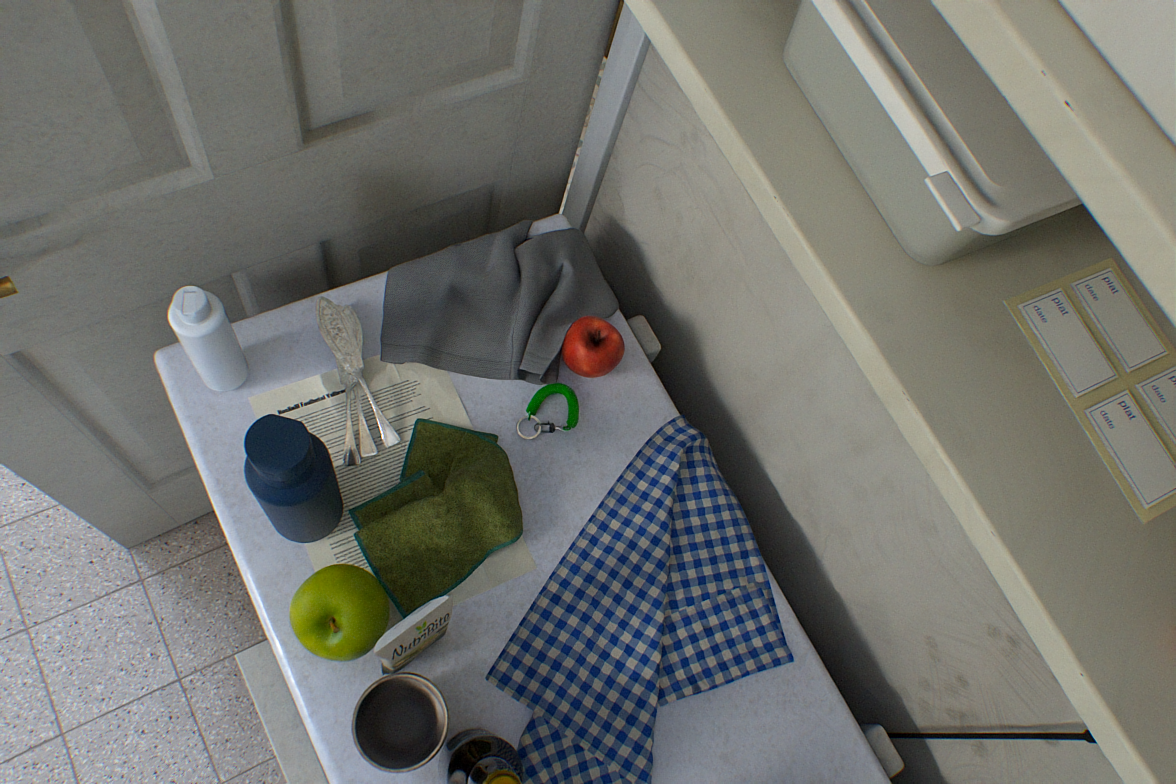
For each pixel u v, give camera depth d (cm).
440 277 101.4
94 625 157.2
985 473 41.8
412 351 96.3
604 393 100.6
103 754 150.1
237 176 86.4
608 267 123.8
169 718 154.3
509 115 101.6
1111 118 29.2
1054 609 39.8
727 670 91.1
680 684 89.5
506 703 85.9
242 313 112.1
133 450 129.7
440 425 94.5
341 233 105.3
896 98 40.5
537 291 99.9
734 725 89.7
